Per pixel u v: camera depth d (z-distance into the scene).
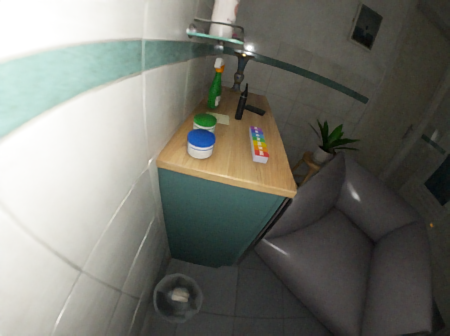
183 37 0.342
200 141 0.400
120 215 0.267
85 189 0.168
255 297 0.791
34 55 0.067
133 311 0.355
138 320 0.398
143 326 0.455
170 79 0.356
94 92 0.150
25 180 0.084
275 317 0.704
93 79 0.141
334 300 0.456
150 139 0.340
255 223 0.526
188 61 0.436
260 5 0.825
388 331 0.252
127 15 0.149
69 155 0.135
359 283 0.484
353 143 1.438
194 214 0.535
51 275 0.107
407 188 1.453
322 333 0.618
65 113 0.118
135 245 0.351
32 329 0.062
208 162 0.427
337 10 0.742
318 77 1.052
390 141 1.336
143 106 0.277
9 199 0.069
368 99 1.059
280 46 0.969
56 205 0.122
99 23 0.116
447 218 0.833
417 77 0.888
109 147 0.205
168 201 0.509
